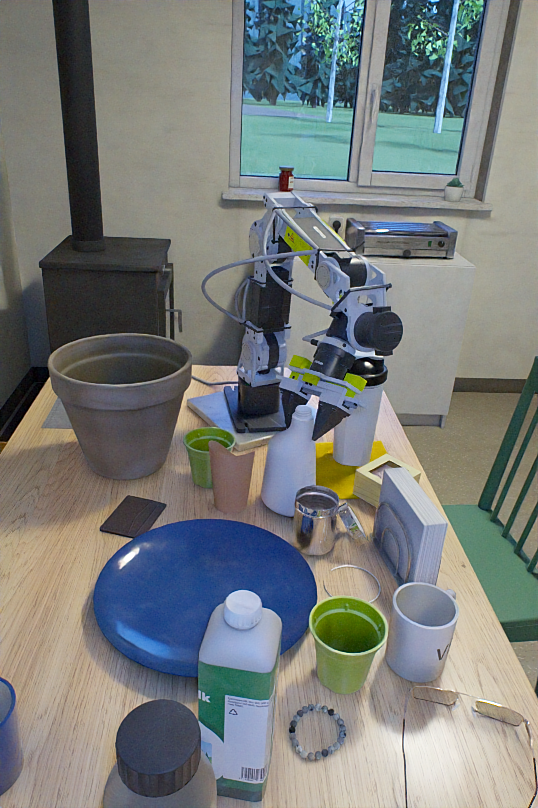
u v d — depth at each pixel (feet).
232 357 10.715
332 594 3.021
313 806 2.118
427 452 9.235
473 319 10.632
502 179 9.652
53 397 4.745
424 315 9.021
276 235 3.846
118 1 8.394
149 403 3.451
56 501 3.577
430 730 2.395
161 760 1.349
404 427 9.901
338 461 4.071
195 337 10.524
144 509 3.522
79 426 3.595
